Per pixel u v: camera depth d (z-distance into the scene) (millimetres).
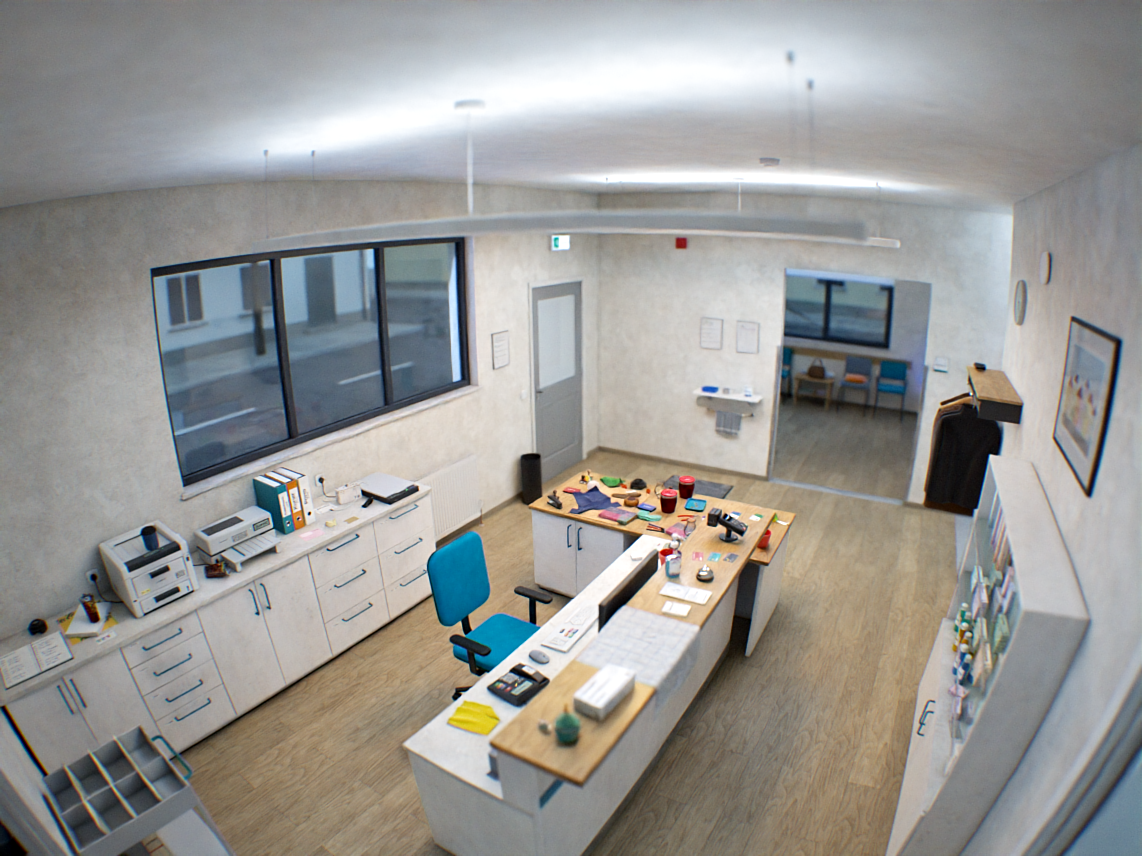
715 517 3080
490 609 4324
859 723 3005
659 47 1217
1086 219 1762
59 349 2322
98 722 2143
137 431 2801
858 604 4181
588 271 6702
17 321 2083
